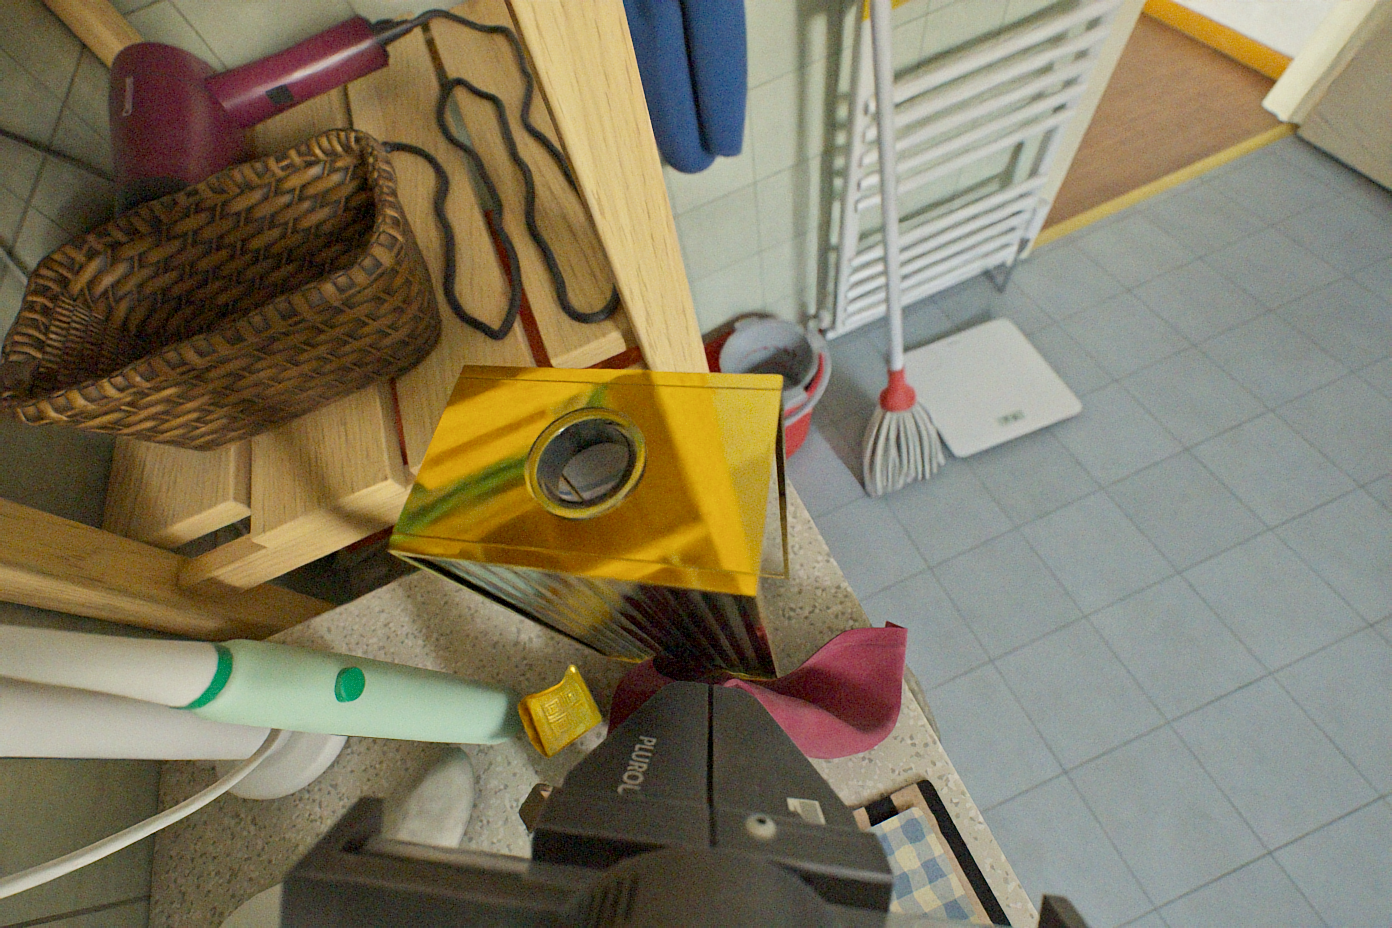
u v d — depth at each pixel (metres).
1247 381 1.182
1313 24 1.454
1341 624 0.959
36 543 0.270
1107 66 1.030
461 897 0.094
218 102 0.454
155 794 0.306
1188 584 1.027
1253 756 0.899
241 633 0.378
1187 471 1.119
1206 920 0.822
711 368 1.229
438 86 0.520
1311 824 0.850
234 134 0.458
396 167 0.459
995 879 0.228
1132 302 1.317
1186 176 1.457
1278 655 0.954
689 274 1.060
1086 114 1.108
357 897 0.095
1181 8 1.697
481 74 0.506
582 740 0.280
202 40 0.565
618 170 0.216
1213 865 0.848
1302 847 0.840
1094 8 0.818
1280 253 1.309
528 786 0.275
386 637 0.324
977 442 1.198
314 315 0.271
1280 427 1.127
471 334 0.355
